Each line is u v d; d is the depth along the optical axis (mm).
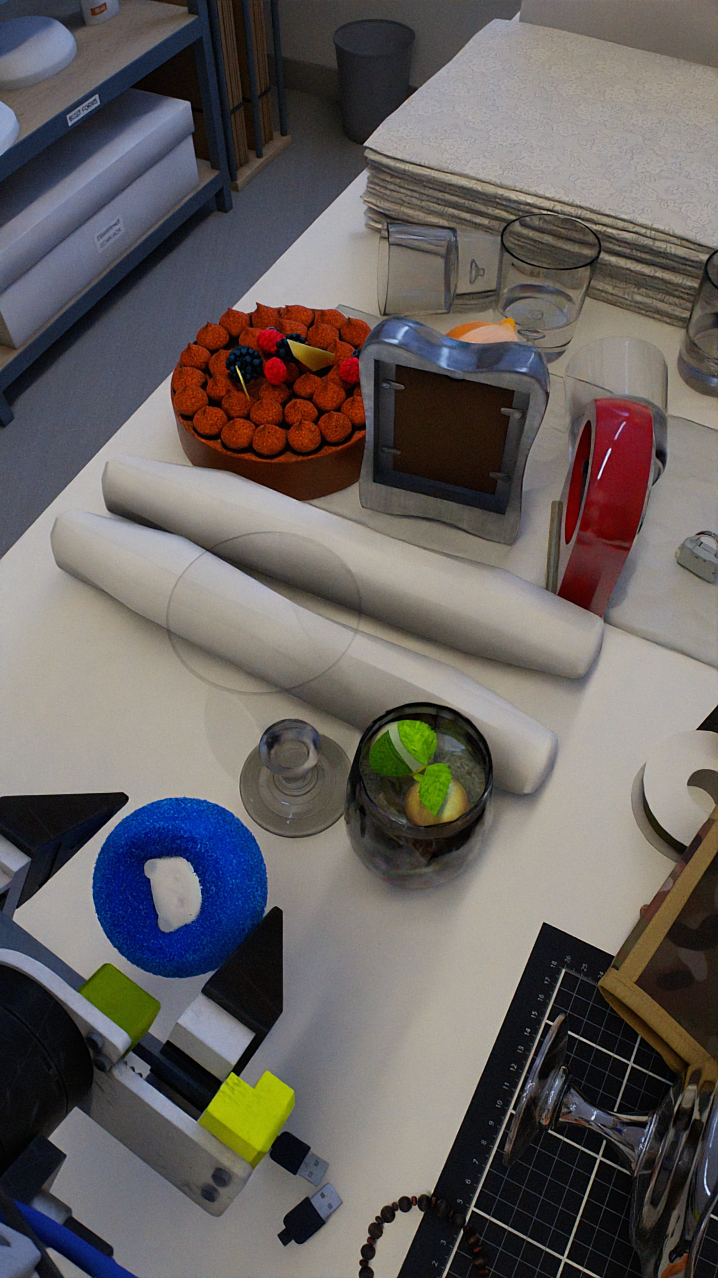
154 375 2044
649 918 426
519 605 526
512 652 538
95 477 665
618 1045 442
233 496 578
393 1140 422
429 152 759
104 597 603
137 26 1937
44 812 301
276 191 2475
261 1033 265
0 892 275
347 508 642
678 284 719
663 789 493
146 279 2250
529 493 649
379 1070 440
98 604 600
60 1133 424
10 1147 216
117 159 1934
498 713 493
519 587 539
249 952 292
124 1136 253
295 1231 395
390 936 477
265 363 648
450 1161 415
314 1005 458
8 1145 215
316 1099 433
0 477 1870
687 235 689
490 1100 429
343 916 483
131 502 599
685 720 548
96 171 1904
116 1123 252
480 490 599
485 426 547
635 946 417
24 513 1814
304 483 629
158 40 1892
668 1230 318
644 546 621
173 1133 241
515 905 486
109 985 252
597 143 766
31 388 2025
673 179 734
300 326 665
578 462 571
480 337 627
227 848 315
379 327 507
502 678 566
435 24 2447
